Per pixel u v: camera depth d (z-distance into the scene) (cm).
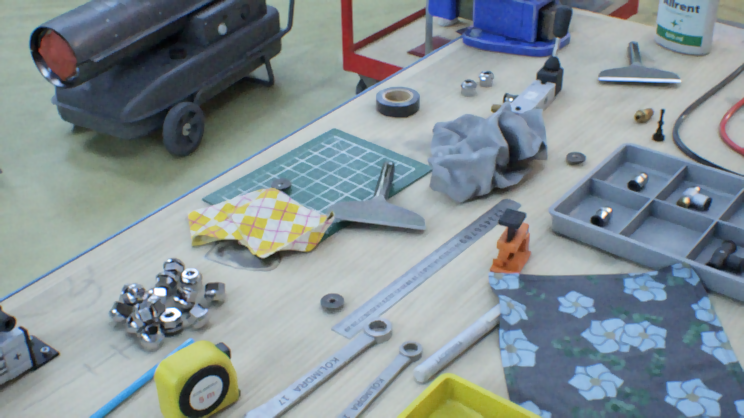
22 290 104.6
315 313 100.2
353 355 93.7
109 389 91.2
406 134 132.7
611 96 141.3
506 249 103.6
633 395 88.9
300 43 384.1
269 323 99.0
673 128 131.3
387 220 112.2
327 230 112.6
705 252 107.4
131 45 293.9
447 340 96.2
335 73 359.5
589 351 94.2
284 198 114.2
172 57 307.4
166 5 303.8
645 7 409.3
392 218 112.5
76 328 98.9
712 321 97.6
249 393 90.4
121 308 98.1
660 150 127.6
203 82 314.2
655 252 103.4
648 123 134.0
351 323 98.6
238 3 325.0
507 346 94.8
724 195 117.2
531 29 152.9
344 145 129.8
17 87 354.8
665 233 110.7
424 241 110.9
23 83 357.6
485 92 143.3
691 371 91.3
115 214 280.5
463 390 87.0
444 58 154.0
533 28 152.7
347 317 99.4
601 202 116.6
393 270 106.3
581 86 144.3
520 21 153.5
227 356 86.6
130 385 90.5
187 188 292.0
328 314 100.0
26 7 424.1
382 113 137.6
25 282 253.5
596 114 136.6
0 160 308.9
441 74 148.9
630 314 98.8
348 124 135.6
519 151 118.6
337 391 90.4
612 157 120.5
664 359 93.0
